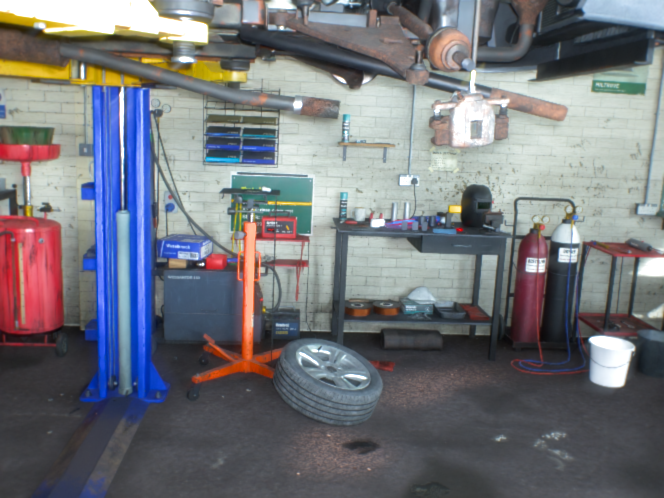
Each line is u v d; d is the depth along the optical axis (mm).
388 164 4922
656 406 3989
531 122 4934
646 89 4944
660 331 4631
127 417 3467
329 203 4948
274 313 4927
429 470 3121
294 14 1704
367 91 4811
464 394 4037
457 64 1480
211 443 3284
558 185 5039
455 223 4921
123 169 3549
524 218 5070
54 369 4132
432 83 1597
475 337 5158
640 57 1791
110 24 1168
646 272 5220
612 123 4976
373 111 4841
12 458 3056
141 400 3701
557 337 4893
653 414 3871
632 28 2078
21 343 4314
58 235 4317
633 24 1439
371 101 4827
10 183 4767
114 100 3579
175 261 4339
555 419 3743
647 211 5076
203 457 3145
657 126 4984
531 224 5083
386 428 3535
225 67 2703
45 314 4288
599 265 5183
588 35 2391
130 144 3629
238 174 4857
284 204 4848
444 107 1513
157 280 4973
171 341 4389
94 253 3753
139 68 2019
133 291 3785
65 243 4875
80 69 3274
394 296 5120
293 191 4903
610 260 5181
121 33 1294
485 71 2776
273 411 3679
